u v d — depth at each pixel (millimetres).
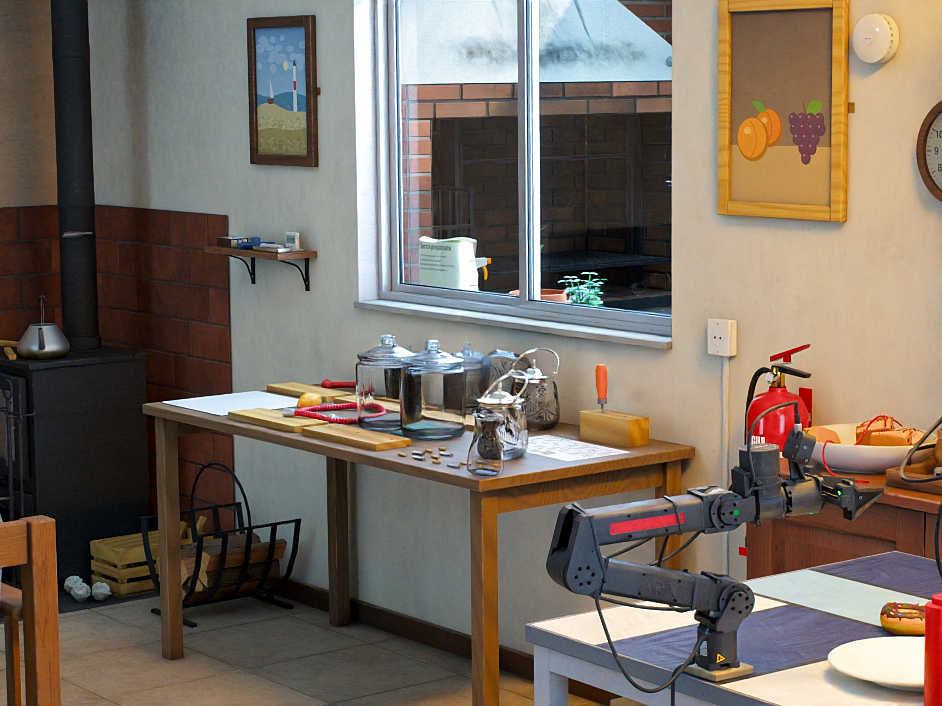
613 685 3473
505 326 6057
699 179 5425
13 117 7785
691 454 5498
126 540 7349
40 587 4486
